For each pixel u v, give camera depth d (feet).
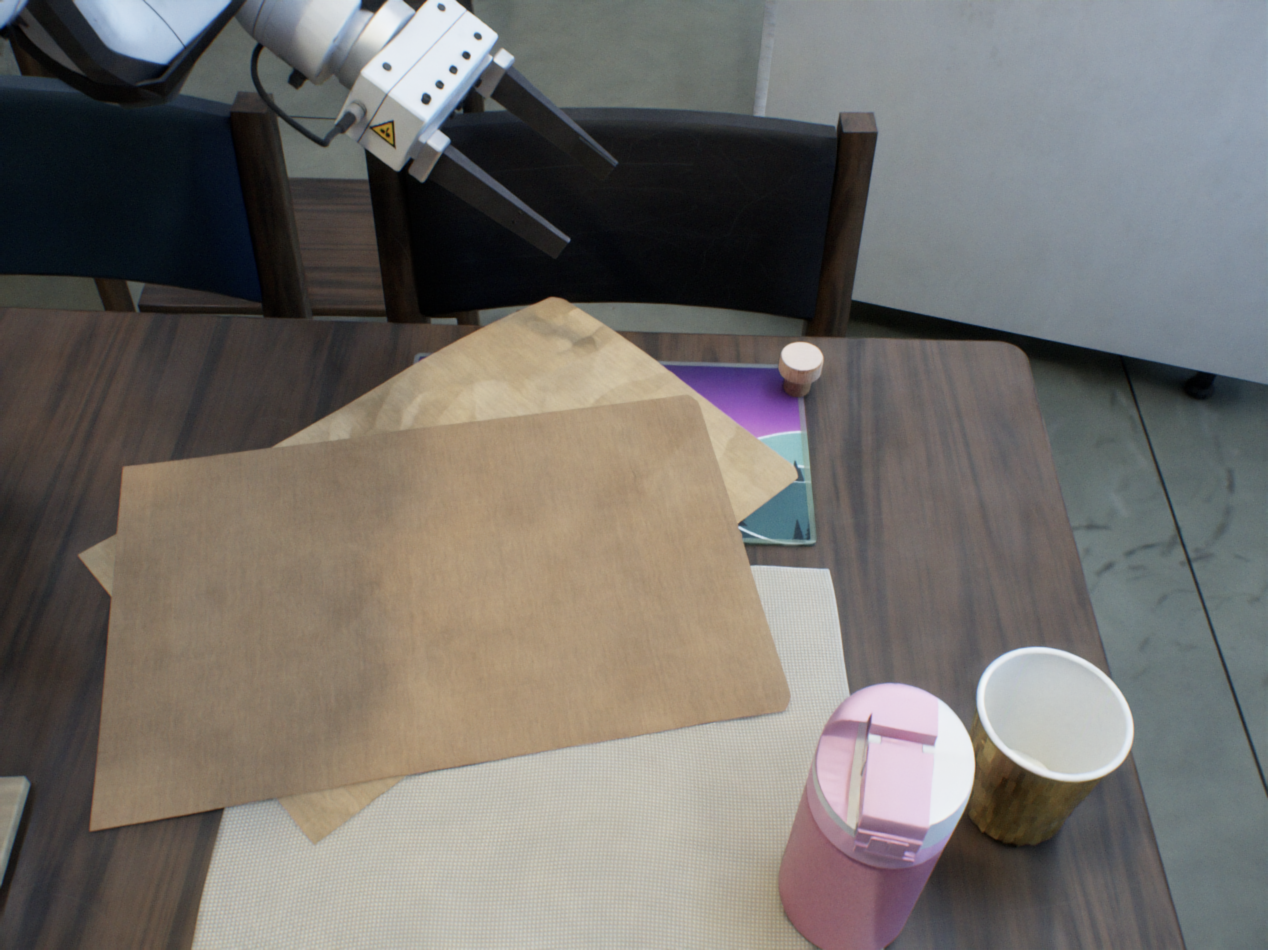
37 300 6.825
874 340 3.218
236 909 2.232
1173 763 5.235
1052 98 5.455
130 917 2.223
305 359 3.115
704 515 2.809
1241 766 5.238
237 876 2.267
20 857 2.288
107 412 2.982
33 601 2.637
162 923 2.217
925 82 5.563
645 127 3.235
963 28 5.345
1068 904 2.283
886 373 3.141
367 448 2.913
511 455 2.910
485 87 2.961
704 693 2.523
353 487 2.842
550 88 8.277
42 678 2.522
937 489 2.900
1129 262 5.922
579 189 3.320
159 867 2.280
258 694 2.496
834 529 2.816
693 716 2.488
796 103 5.812
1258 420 6.503
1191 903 4.860
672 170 3.291
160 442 2.927
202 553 2.717
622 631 2.614
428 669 2.541
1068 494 6.150
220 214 3.342
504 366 3.103
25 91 3.228
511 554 2.728
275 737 2.436
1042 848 2.349
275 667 2.536
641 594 2.673
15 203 3.404
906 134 5.767
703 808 2.374
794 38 5.589
